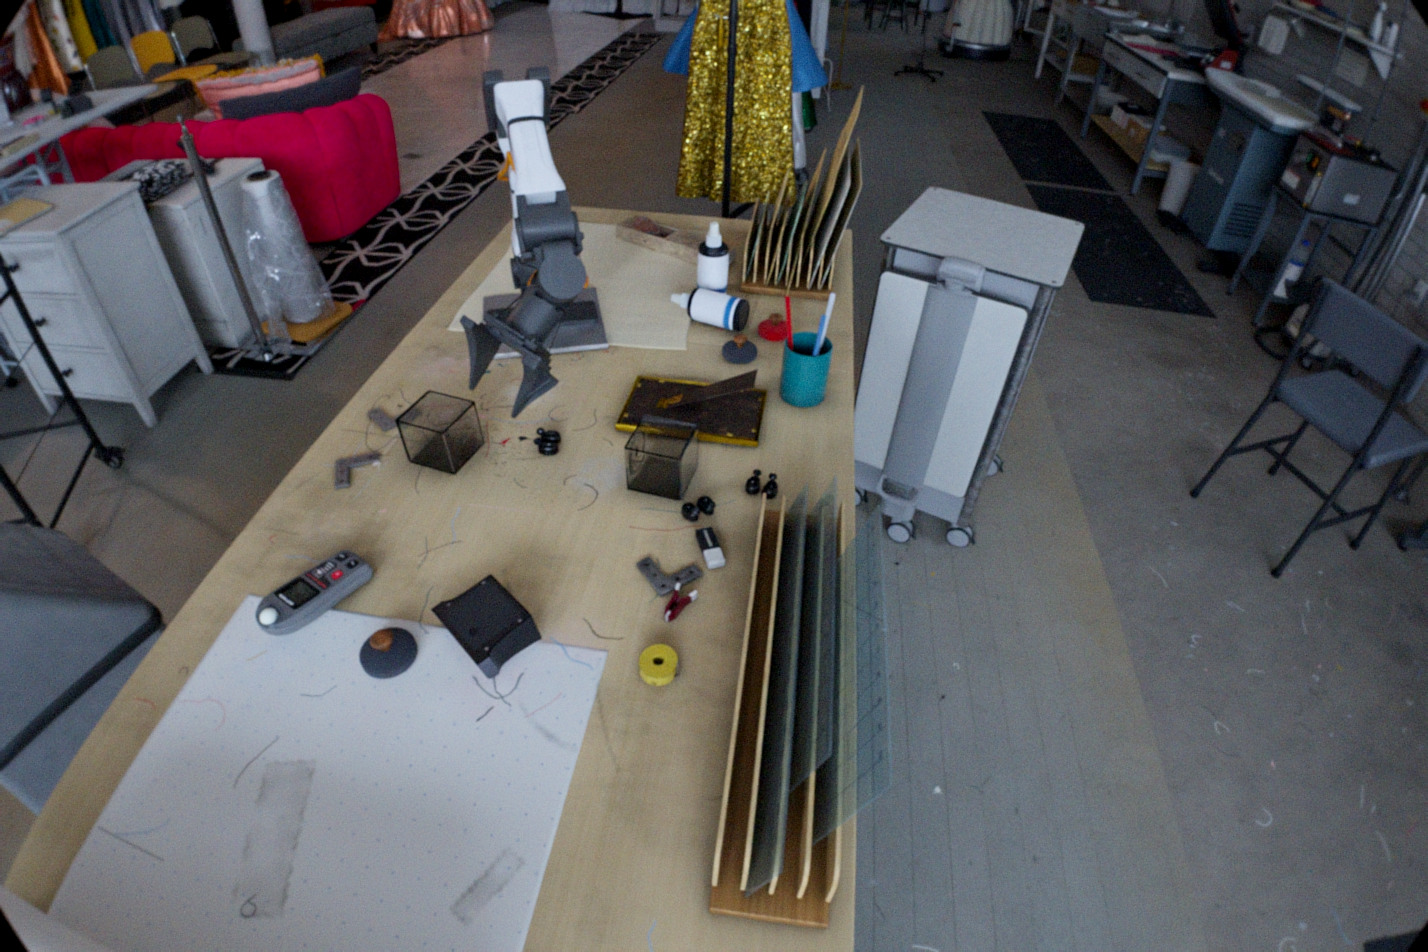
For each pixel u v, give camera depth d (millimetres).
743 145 3129
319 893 583
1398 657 1851
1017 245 1712
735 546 911
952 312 1606
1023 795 1576
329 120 3251
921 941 1345
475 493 969
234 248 2737
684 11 9302
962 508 2049
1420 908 1294
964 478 1870
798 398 1128
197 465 2313
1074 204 4384
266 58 5737
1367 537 2225
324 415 2536
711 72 2968
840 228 1366
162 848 595
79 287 2072
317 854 608
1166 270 3718
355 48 6945
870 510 2258
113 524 2093
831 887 568
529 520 934
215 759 667
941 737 1684
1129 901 1393
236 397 2606
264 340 2725
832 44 8026
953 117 5805
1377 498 2380
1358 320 1736
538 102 942
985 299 1567
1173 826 1513
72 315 2158
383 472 994
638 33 8149
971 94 6488
